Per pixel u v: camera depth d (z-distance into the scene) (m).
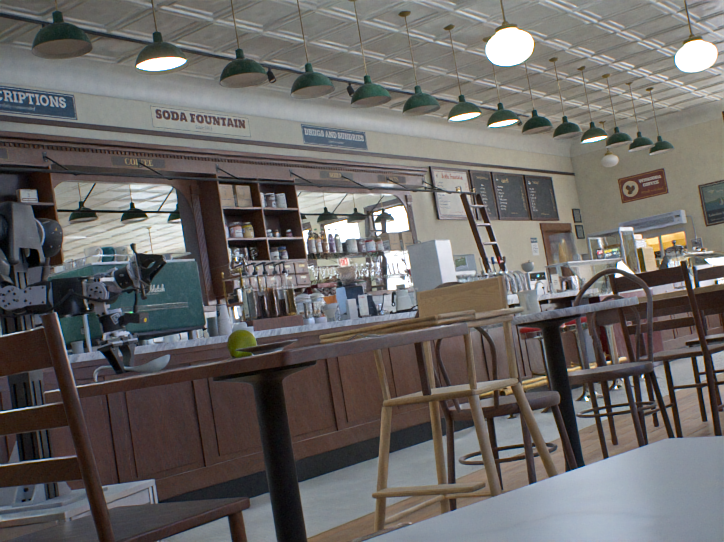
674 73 13.258
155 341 8.553
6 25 7.735
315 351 2.046
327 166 11.158
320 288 10.721
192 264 5.729
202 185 9.828
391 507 4.529
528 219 15.492
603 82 13.106
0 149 7.827
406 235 12.400
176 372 2.135
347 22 8.965
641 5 9.955
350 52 9.861
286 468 2.439
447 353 7.541
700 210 16.045
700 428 5.444
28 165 8.007
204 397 5.480
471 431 7.288
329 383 6.373
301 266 10.496
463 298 3.238
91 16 7.825
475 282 3.212
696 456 0.701
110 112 9.183
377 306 7.975
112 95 9.223
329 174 11.190
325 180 11.126
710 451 0.713
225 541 4.356
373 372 6.758
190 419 5.376
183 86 9.895
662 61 12.434
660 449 0.761
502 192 14.974
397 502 4.640
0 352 1.867
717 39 11.788
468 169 14.357
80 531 2.017
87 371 4.893
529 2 9.251
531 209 15.637
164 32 8.472
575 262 10.284
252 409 5.768
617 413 4.339
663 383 8.653
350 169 11.521
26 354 1.831
